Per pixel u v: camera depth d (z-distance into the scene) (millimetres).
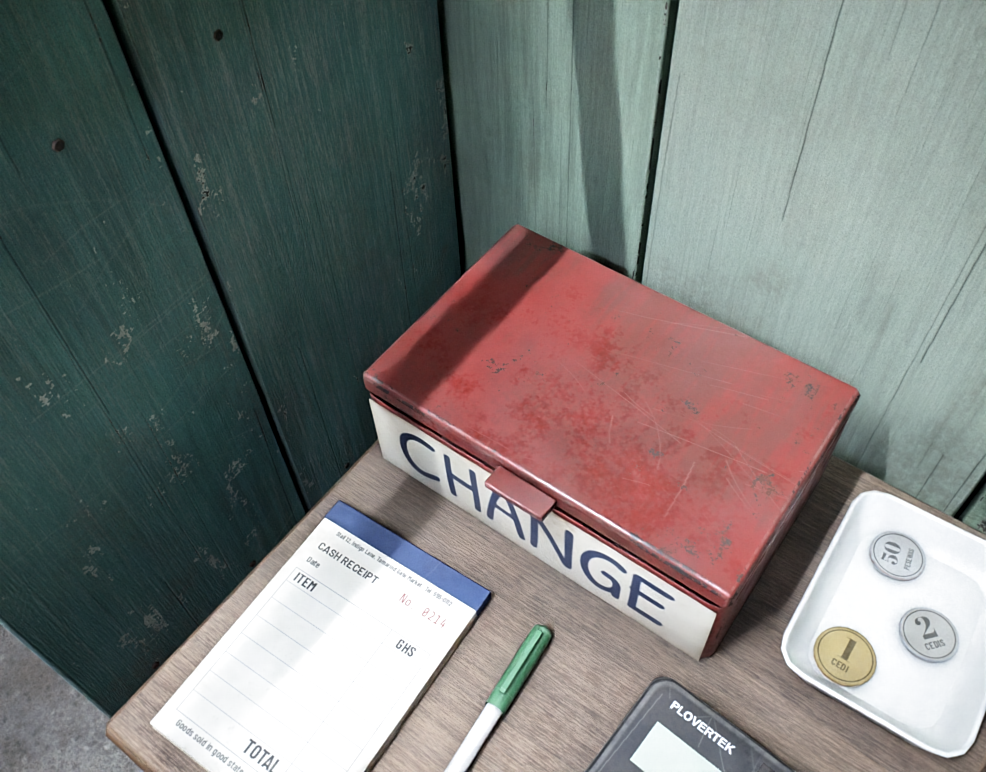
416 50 503
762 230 477
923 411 493
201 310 459
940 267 427
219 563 580
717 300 532
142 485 484
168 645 575
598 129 501
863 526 469
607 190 528
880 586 452
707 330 459
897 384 491
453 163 598
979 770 402
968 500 539
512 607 453
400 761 411
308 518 486
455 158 594
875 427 523
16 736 1033
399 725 418
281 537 629
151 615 545
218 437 519
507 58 507
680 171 484
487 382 443
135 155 383
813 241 461
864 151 411
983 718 415
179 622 573
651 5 428
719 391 436
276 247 483
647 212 528
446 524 482
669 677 430
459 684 431
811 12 383
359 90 479
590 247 571
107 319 411
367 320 590
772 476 407
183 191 416
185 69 382
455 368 449
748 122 438
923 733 409
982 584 450
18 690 1064
